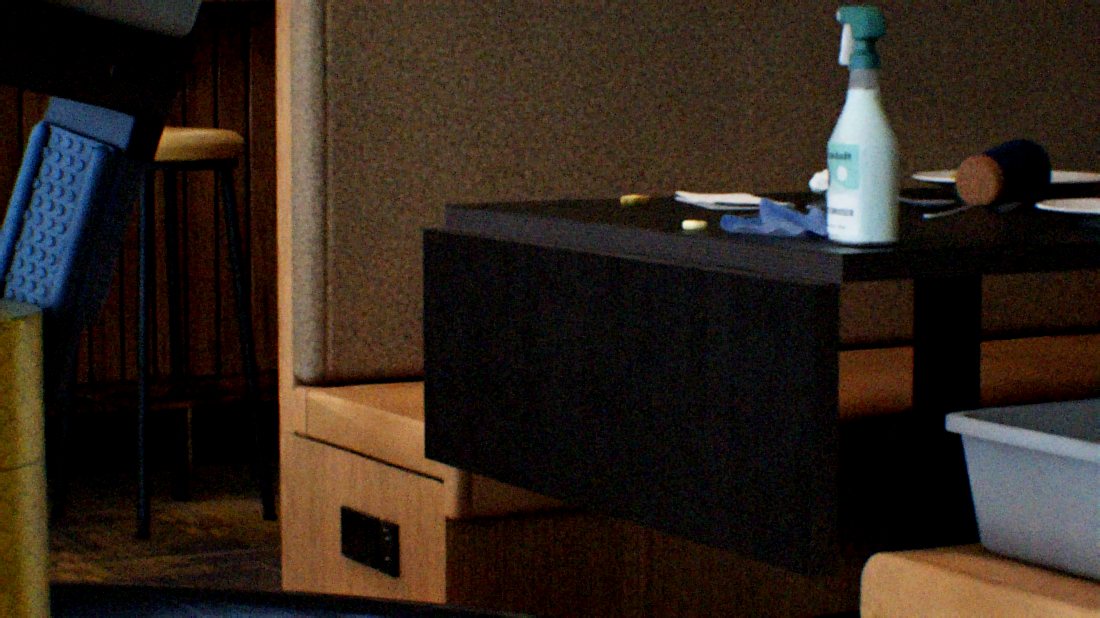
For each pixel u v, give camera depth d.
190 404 5.168
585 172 4.116
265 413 6.028
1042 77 4.530
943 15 4.419
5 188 5.679
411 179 3.976
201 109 5.880
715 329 2.849
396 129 3.957
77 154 0.675
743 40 4.234
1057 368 4.205
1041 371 4.158
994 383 3.995
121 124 0.671
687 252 2.952
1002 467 2.630
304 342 3.941
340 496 3.855
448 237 3.392
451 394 3.407
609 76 4.123
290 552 4.029
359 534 3.782
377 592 3.761
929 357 3.302
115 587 1.050
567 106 4.091
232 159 5.207
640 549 3.710
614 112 4.132
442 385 3.428
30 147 0.679
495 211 3.347
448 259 3.395
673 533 2.945
